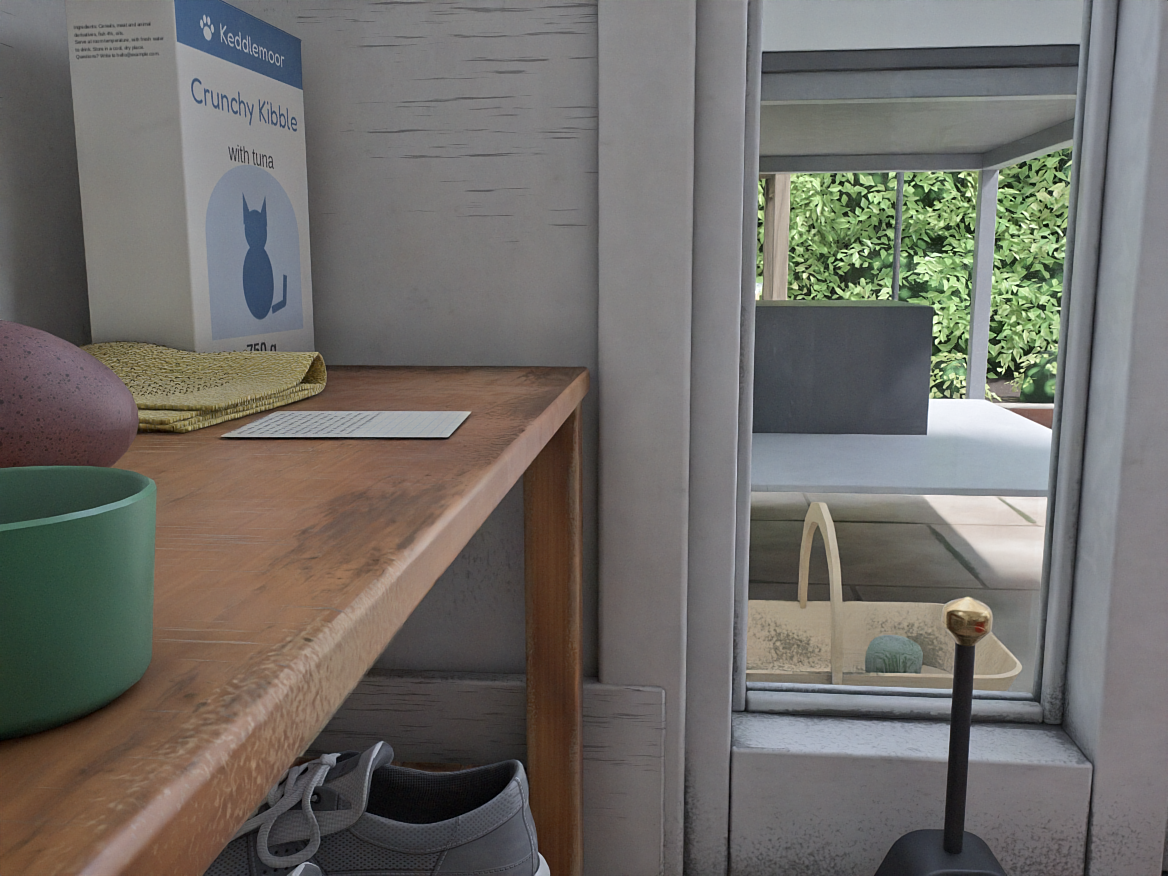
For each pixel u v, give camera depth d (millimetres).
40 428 305
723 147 780
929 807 848
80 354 324
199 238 623
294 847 596
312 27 797
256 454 422
